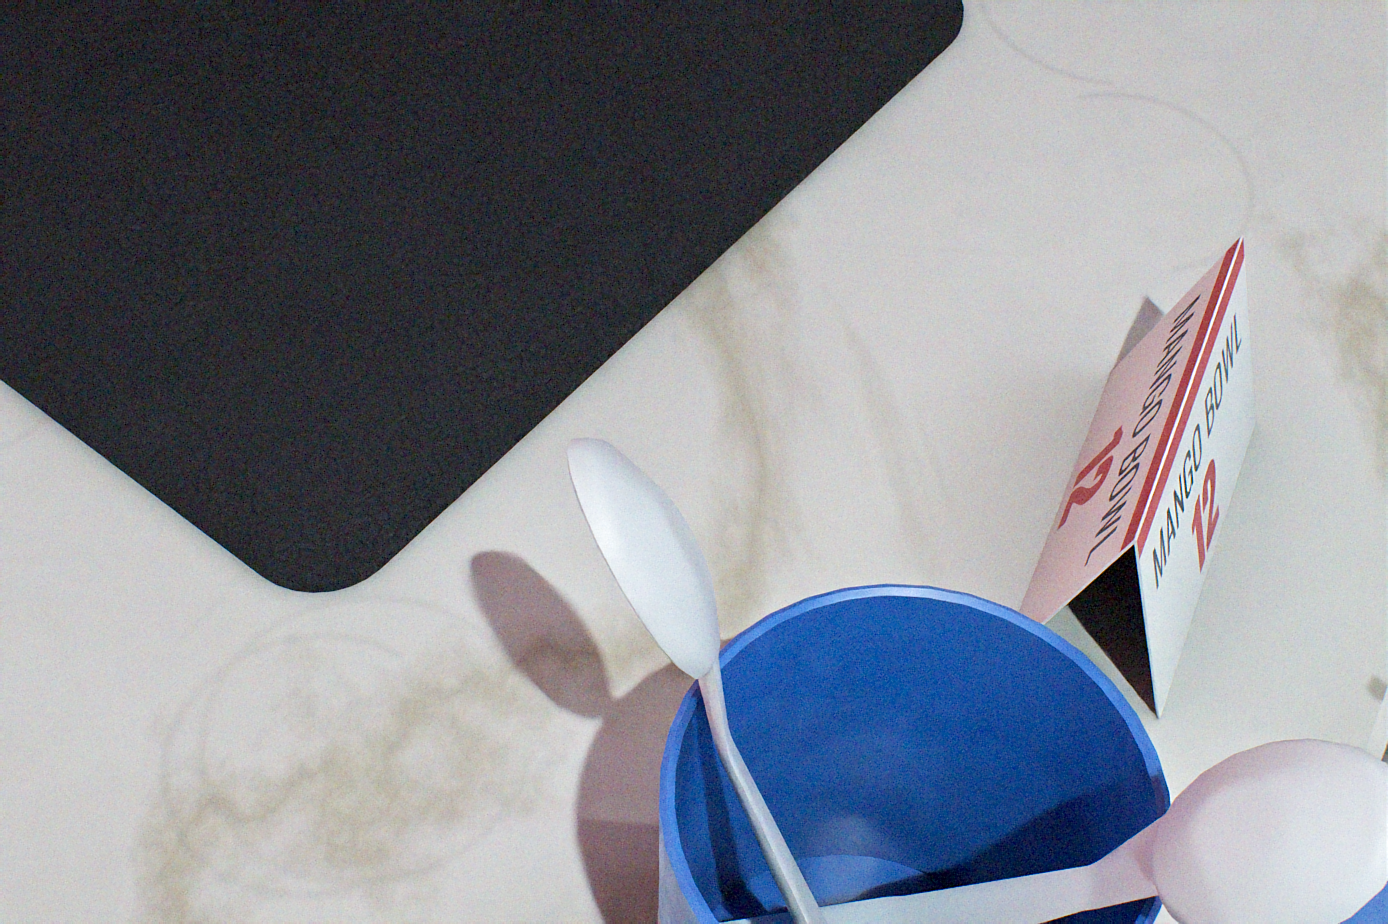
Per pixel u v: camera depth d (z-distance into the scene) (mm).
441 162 564
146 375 518
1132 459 473
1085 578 456
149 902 442
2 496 499
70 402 512
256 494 499
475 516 502
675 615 336
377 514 497
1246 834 321
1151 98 597
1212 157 584
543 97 580
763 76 589
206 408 513
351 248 545
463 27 594
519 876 449
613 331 533
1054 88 597
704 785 394
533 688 476
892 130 584
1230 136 589
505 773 463
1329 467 524
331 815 455
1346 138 591
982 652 389
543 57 589
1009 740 402
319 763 462
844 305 546
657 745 469
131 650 476
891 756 421
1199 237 567
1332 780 316
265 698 471
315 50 586
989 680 394
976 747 410
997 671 390
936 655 393
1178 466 462
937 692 402
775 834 378
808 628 383
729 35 598
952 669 395
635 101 581
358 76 581
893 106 589
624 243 550
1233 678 487
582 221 554
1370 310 555
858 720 411
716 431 521
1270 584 503
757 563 499
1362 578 505
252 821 454
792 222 562
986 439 523
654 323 540
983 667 392
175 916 440
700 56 592
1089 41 609
